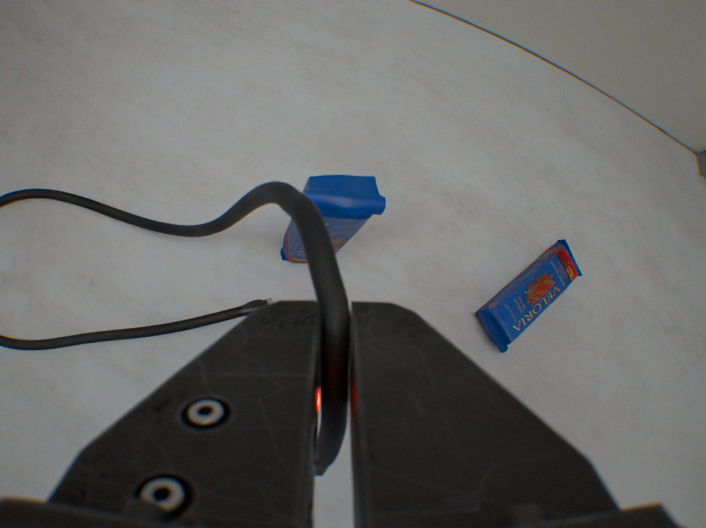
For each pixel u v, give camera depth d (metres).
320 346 0.099
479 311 0.316
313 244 0.102
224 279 0.287
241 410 0.064
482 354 0.328
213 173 0.299
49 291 0.251
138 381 0.258
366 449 0.057
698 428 0.390
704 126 0.437
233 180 0.302
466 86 0.380
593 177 0.405
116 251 0.270
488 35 0.407
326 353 0.098
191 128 0.301
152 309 0.270
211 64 0.315
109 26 0.298
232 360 0.078
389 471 0.053
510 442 0.058
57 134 0.271
